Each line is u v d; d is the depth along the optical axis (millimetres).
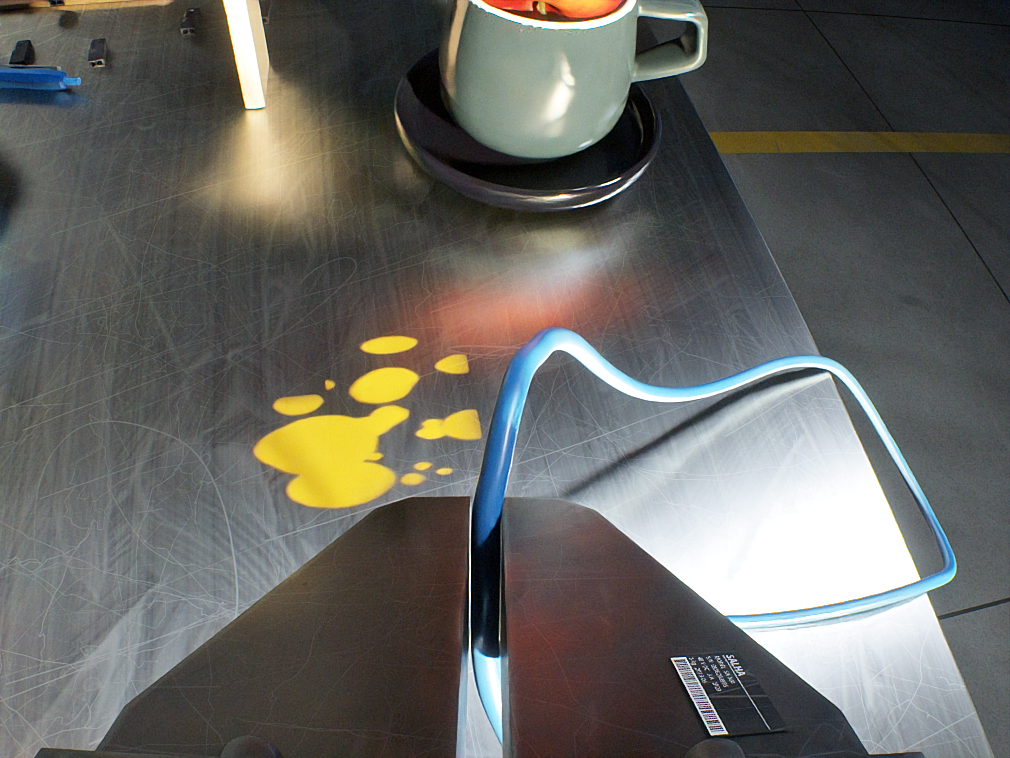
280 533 268
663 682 81
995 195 1860
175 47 418
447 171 345
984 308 1627
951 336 1569
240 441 286
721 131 1867
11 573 249
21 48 402
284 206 354
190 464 279
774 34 2163
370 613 94
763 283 354
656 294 344
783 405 317
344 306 325
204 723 73
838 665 259
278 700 77
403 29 442
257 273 331
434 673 82
